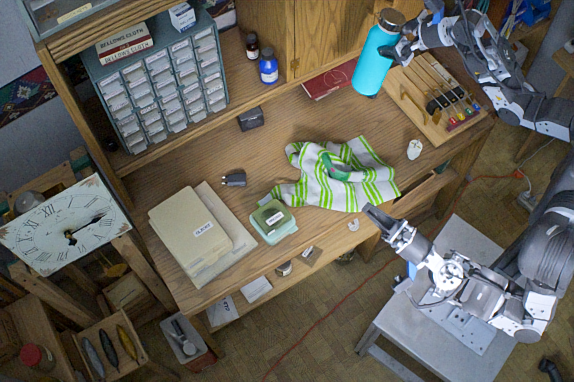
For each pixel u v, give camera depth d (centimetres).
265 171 136.7
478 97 150.5
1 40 101.4
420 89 147.3
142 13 85.7
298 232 127.2
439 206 194.7
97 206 90.5
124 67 96.7
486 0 134.7
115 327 137.1
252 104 127.2
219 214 128.9
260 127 144.2
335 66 134.1
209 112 123.8
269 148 140.4
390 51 93.7
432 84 148.3
